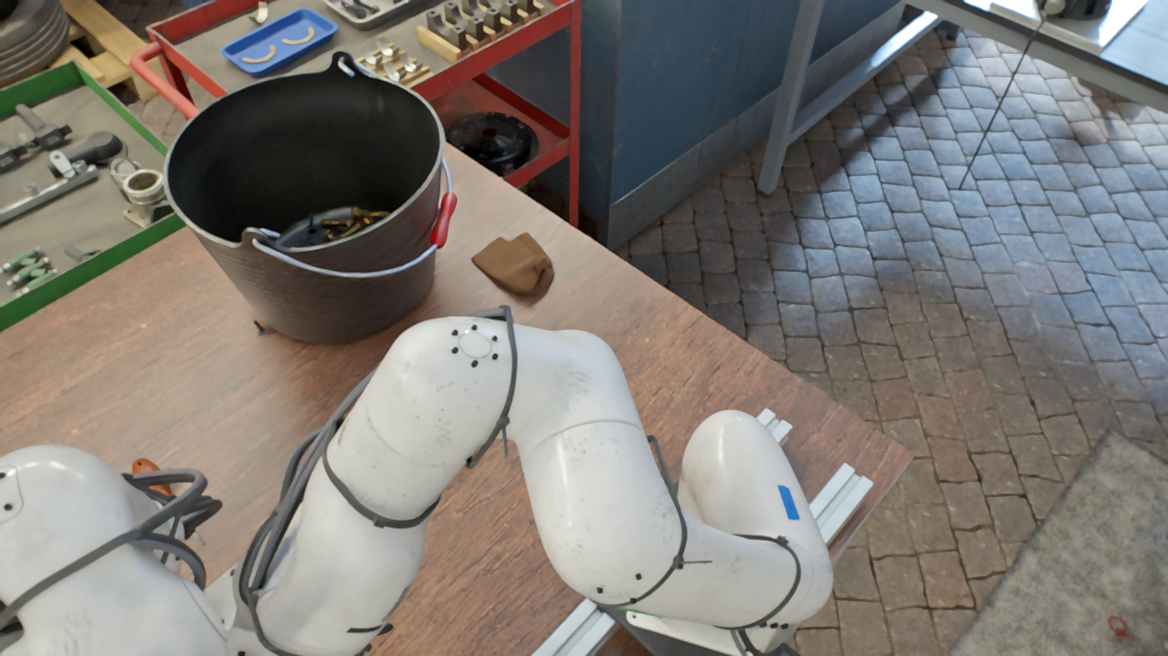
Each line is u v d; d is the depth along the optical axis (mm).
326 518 531
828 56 2662
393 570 529
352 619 542
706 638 833
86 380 1090
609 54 1876
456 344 489
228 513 978
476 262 1218
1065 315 2309
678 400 1081
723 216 2533
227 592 686
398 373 484
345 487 531
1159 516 1933
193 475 557
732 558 516
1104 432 2079
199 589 460
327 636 556
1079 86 2953
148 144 1475
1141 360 2216
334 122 1183
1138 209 2571
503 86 2072
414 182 1197
